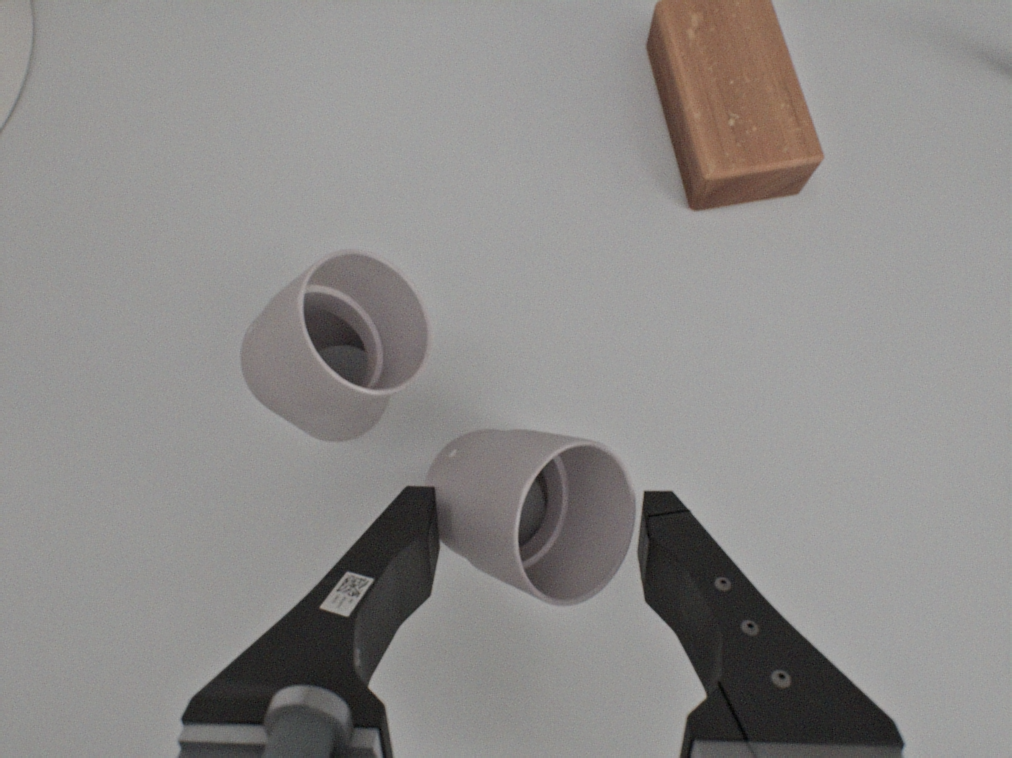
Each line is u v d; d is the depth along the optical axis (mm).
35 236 302
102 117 318
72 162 311
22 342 288
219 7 333
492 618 255
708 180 273
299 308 193
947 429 270
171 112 318
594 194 301
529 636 253
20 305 293
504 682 249
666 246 294
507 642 252
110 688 251
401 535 188
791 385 276
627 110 313
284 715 131
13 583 262
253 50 326
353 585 171
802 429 271
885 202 297
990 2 324
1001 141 304
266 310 214
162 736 246
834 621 252
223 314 290
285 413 229
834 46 320
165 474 272
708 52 287
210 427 277
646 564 194
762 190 288
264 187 306
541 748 243
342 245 297
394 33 327
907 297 285
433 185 304
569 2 330
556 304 288
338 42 326
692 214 298
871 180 300
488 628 254
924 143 305
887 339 281
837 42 320
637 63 319
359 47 325
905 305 284
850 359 279
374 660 178
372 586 172
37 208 305
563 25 326
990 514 261
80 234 301
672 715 245
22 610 259
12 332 290
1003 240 291
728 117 278
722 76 283
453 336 285
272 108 317
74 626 257
